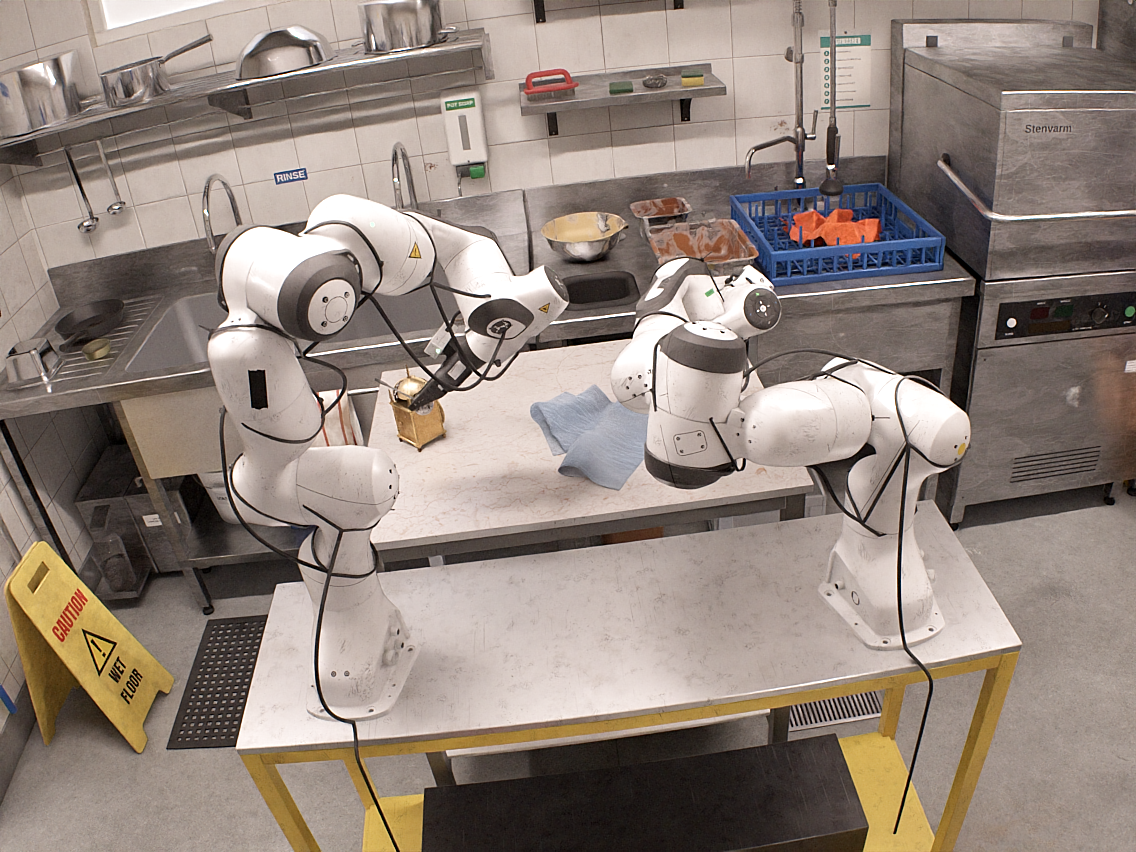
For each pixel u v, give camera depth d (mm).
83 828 2144
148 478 2548
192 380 2351
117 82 2303
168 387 2356
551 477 1727
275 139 2712
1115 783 1953
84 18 2428
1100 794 1937
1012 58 2385
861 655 1326
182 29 2490
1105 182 2162
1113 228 2237
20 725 2394
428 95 2678
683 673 1340
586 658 1387
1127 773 1969
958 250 2447
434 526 1636
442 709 1326
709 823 1711
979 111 2165
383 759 2309
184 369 2359
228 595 2927
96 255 2861
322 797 2215
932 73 2402
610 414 1855
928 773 2084
